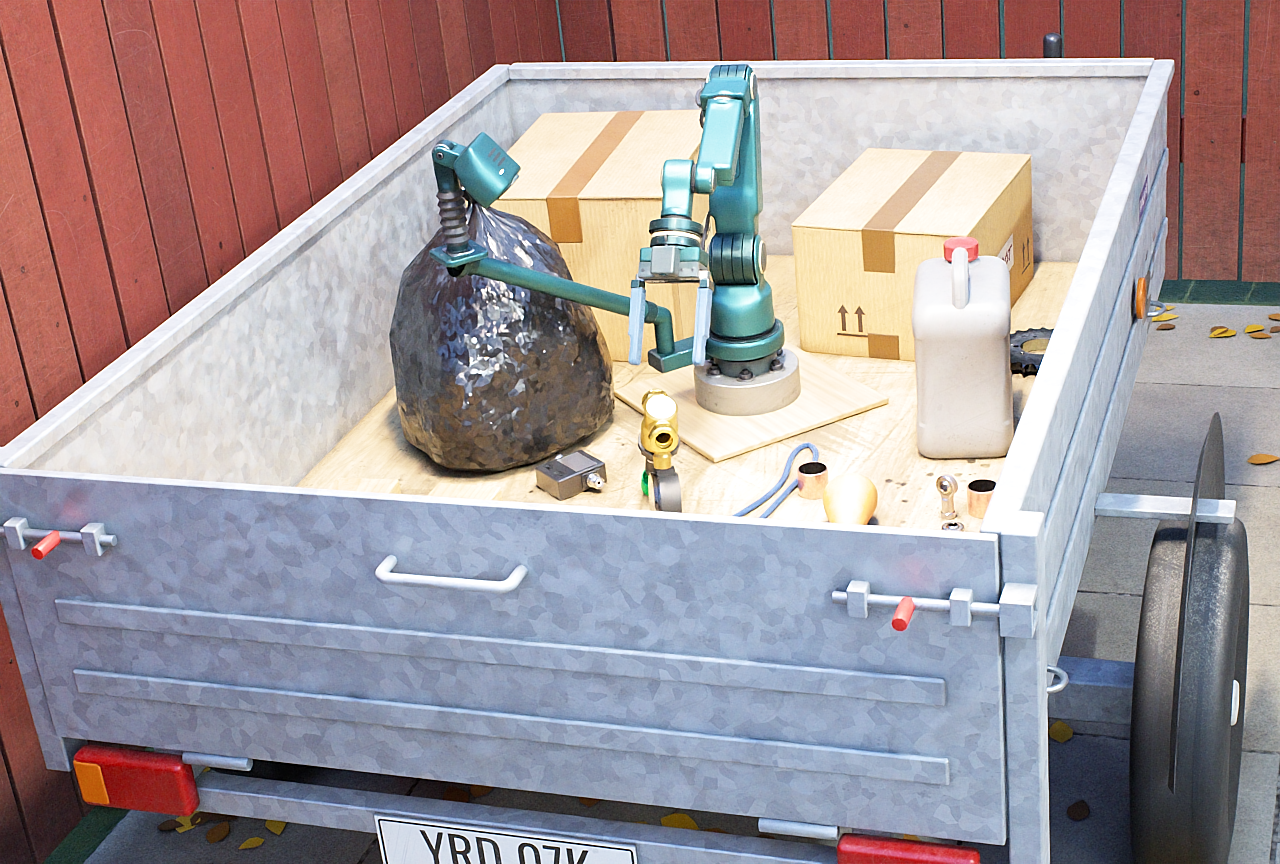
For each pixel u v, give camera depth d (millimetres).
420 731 2162
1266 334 4123
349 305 2936
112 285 2945
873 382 2925
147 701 2268
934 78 3187
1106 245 2435
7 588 2271
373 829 2265
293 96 3392
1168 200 4224
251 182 3281
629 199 2959
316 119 3467
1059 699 2640
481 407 2710
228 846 2938
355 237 2941
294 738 2224
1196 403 3886
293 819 2297
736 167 2775
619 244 2992
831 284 2973
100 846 2969
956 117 3204
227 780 2330
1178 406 3882
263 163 3313
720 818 2880
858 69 3210
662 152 3116
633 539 1966
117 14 2906
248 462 2692
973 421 2656
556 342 2748
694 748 2048
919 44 4239
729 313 2812
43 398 2791
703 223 3176
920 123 3227
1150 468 3675
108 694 2272
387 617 2106
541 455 2772
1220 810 2419
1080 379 2321
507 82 3419
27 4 2713
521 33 4274
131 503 2144
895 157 3173
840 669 1954
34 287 2759
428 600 2078
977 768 1961
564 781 2131
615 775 2106
